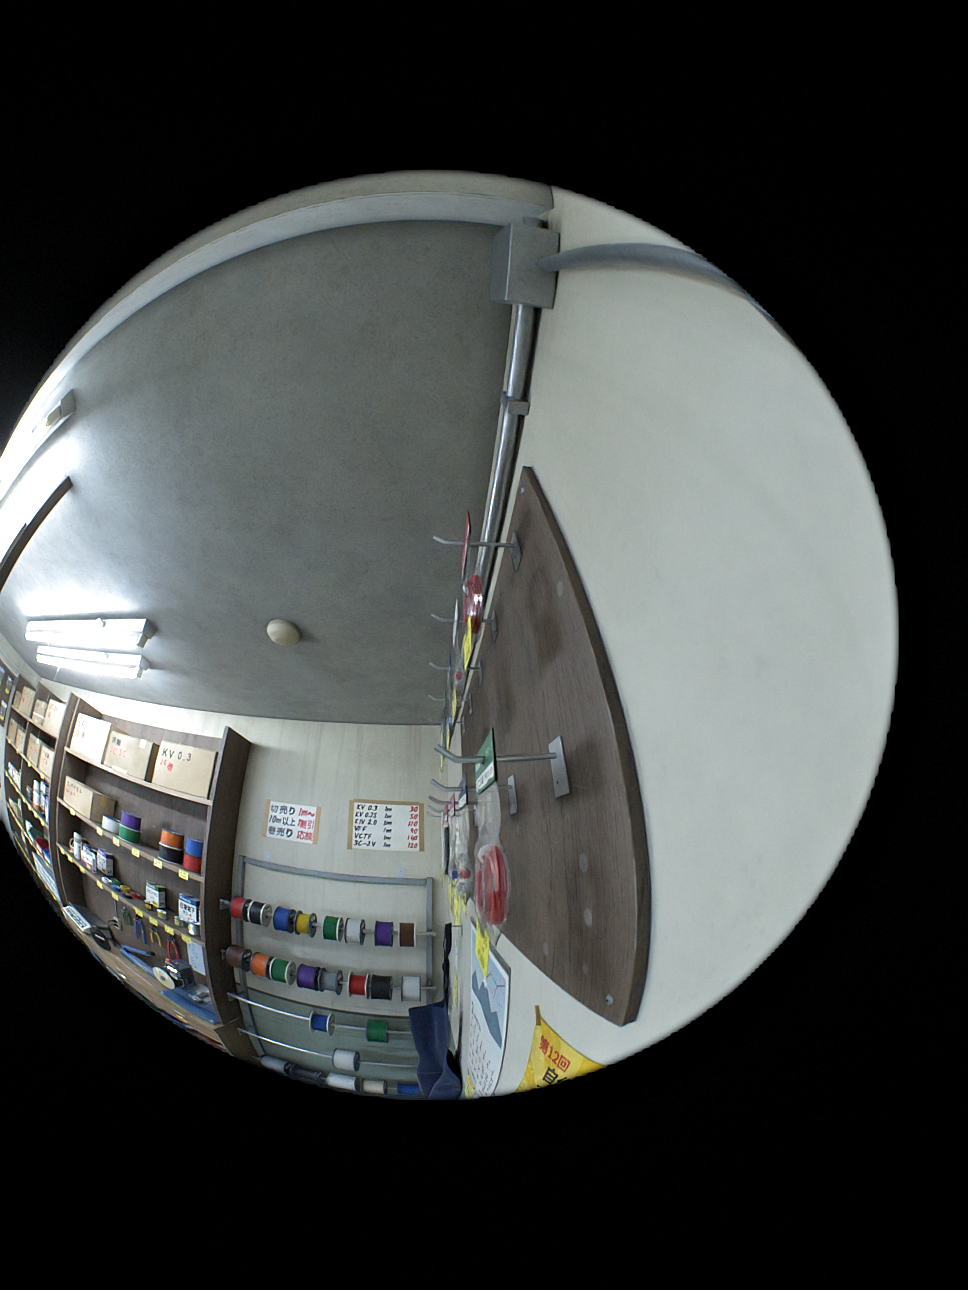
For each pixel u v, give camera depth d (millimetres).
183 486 509
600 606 191
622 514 160
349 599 810
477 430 469
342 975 802
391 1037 639
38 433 186
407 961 925
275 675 1153
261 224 82
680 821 101
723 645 92
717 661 95
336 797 1344
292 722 1540
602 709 168
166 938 753
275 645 984
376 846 1228
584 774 181
